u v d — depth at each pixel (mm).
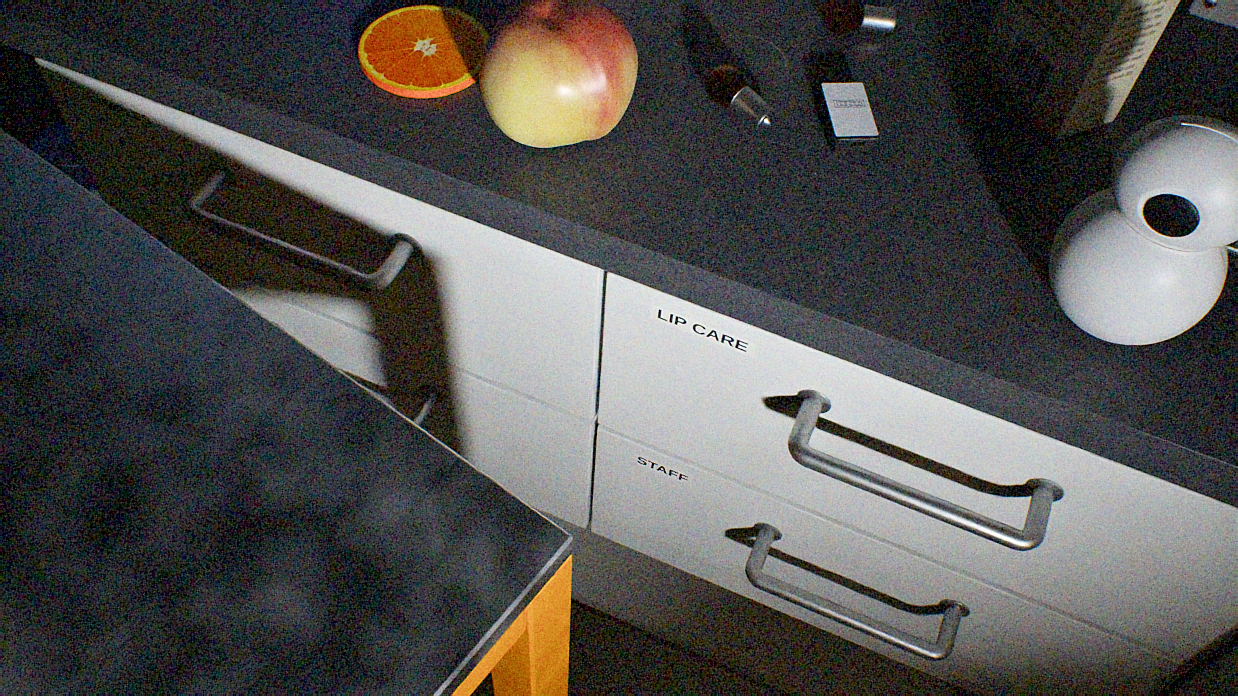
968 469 612
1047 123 644
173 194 737
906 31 695
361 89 634
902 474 641
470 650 439
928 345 553
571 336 672
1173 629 648
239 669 429
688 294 592
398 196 635
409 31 656
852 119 629
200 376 505
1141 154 480
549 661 555
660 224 588
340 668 432
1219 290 513
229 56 643
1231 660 663
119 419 490
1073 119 634
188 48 645
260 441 488
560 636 546
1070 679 741
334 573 455
